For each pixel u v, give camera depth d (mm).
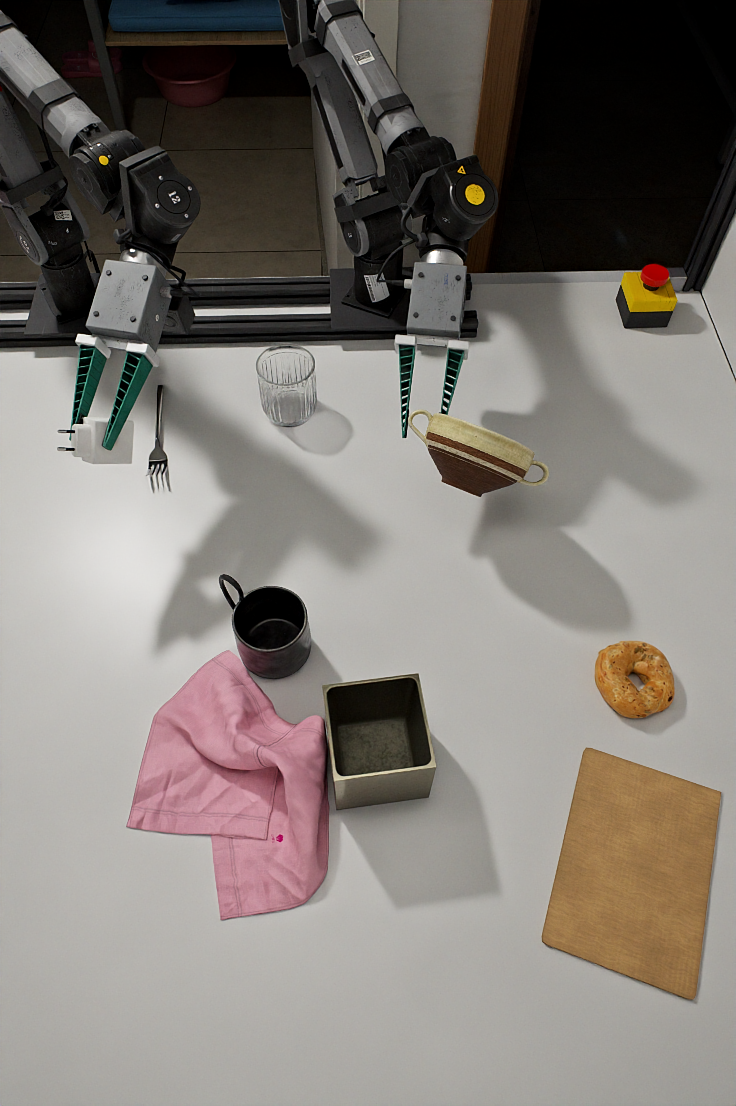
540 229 2761
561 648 966
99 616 985
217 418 1161
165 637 970
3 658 953
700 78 3312
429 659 957
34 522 1060
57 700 925
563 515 1072
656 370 1220
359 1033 749
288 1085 726
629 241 2728
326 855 832
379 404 1178
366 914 804
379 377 1208
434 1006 761
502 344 1248
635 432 1152
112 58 3331
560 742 902
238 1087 725
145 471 1108
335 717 876
